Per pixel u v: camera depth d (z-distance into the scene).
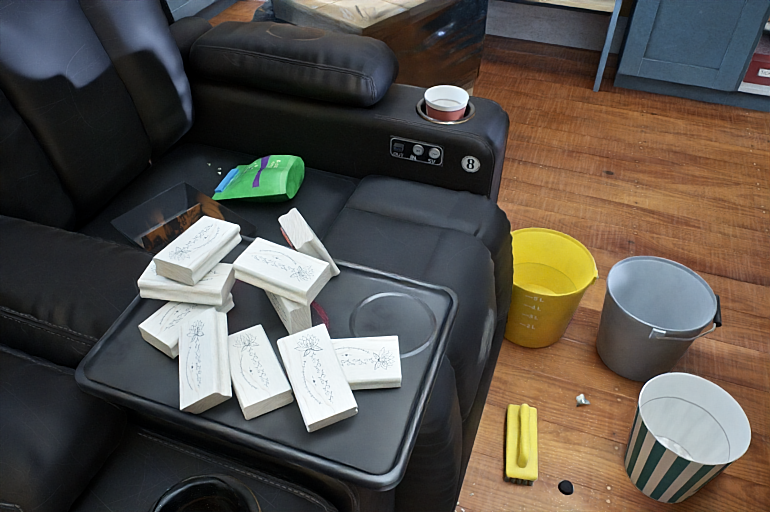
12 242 0.705
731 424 1.095
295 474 0.629
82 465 0.551
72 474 0.541
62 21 0.944
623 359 1.317
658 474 1.081
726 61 2.144
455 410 0.871
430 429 0.812
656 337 1.207
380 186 1.136
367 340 0.528
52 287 0.656
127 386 0.522
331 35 1.153
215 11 2.893
